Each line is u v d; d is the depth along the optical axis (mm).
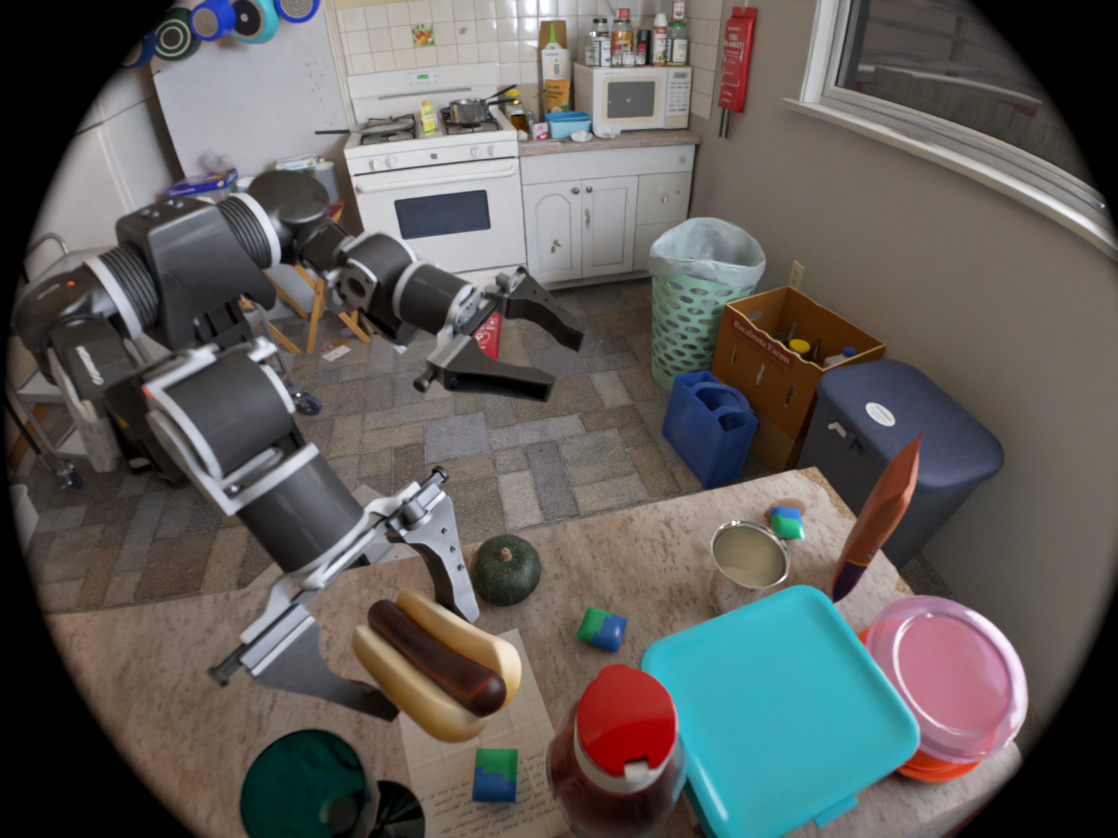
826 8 1476
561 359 2380
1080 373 967
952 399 1220
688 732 317
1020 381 1129
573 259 2711
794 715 322
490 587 473
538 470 1847
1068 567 1040
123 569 1505
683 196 2632
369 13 2193
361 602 501
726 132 2157
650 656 355
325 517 260
